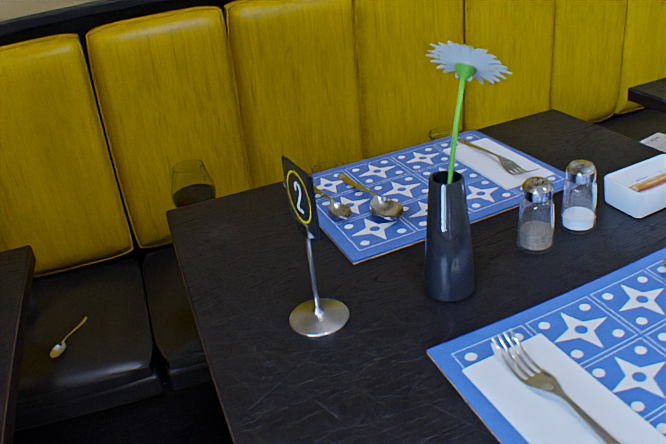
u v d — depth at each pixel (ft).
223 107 4.013
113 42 3.571
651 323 1.562
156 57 3.698
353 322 1.797
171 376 3.196
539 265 1.958
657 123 5.462
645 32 5.379
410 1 4.268
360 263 2.113
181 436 3.470
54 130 3.593
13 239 3.731
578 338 1.563
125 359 3.136
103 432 3.248
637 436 1.192
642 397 1.311
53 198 3.749
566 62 5.091
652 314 1.598
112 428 3.264
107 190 3.897
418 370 1.561
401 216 2.376
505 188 2.490
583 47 5.117
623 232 2.070
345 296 1.932
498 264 1.999
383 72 4.391
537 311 1.706
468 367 1.513
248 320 1.857
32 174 3.639
